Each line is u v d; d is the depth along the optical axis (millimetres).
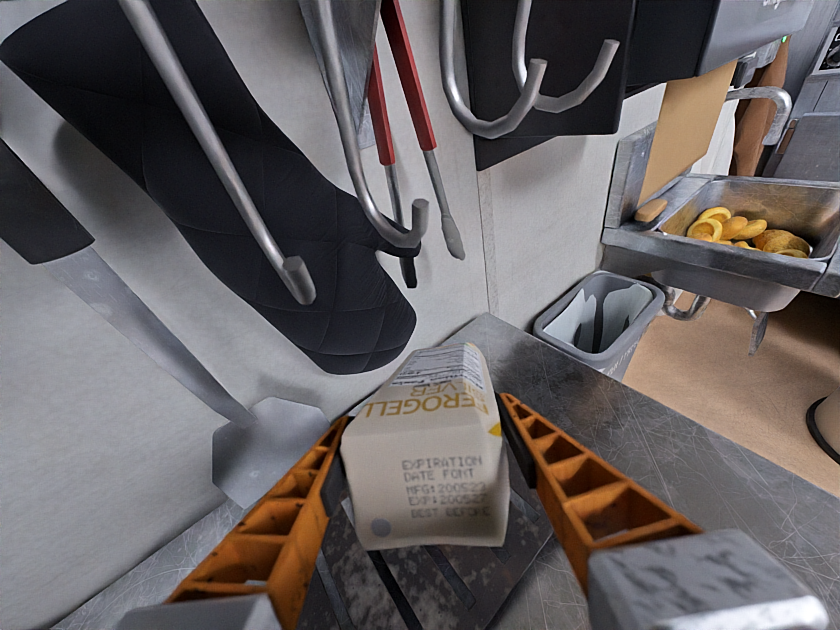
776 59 860
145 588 284
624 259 734
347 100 101
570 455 72
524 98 98
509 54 284
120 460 274
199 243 189
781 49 845
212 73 163
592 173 580
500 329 464
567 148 499
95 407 247
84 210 199
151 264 233
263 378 331
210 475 338
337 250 248
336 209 239
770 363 1228
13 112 166
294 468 77
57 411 232
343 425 94
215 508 360
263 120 193
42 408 226
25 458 231
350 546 230
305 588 57
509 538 214
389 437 75
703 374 1256
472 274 480
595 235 700
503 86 305
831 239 561
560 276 673
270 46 223
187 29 150
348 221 249
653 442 293
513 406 91
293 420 329
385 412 81
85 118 136
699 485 258
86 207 199
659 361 1350
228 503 335
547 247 588
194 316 265
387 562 218
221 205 180
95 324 226
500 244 493
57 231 165
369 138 292
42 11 159
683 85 266
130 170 154
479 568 204
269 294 228
